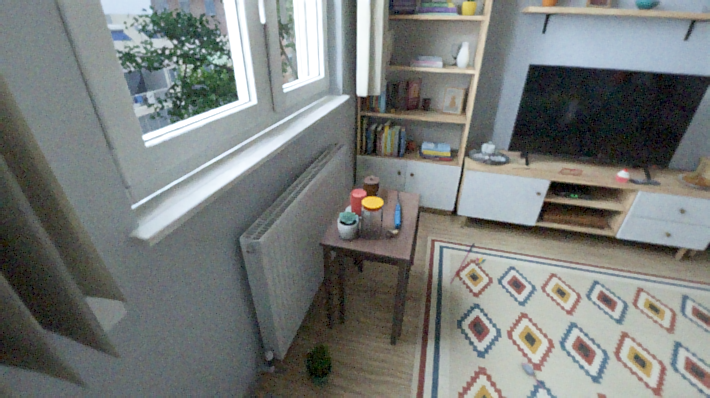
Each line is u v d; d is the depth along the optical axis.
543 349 1.367
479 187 1.982
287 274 1.137
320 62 1.621
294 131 1.190
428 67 1.912
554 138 1.933
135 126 0.644
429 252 1.969
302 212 1.197
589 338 1.413
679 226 1.753
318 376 1.203
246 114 1.026
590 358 1.324
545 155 2.154
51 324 0.373
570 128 1.880
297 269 1.239
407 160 2.205
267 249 0.959
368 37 1.606
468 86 2.124
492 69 2.045
